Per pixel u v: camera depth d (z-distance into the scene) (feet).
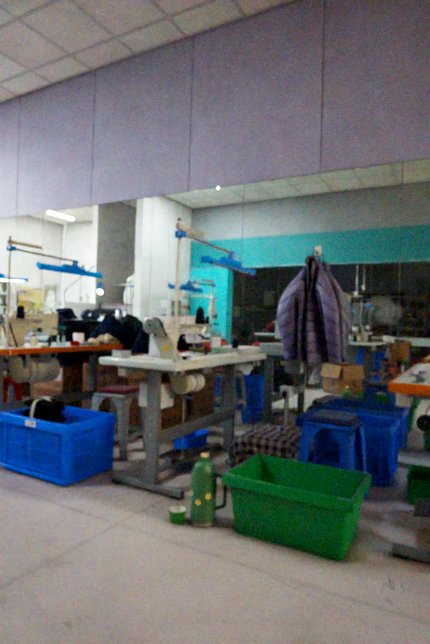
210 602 5.012
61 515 7.126
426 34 9.989
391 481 9.200
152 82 13.830
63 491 8.128
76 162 15.425
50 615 4.687
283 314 10.924
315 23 11.271
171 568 5.690
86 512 7.273
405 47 10.208
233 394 10.871
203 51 12.920
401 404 6.260
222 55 12.605
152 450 8.224
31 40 13.569
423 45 10.019
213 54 12.752
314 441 8.680
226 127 12.514
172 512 6.926
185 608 4.890
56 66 14.971
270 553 6.146
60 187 15.804
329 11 11.095
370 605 5.032
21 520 6.892
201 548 6.228
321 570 5.746
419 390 5.684
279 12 11.760
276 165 11.759
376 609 4.961
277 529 6.366
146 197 13.928
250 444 8.546
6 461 9.143
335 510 5.910
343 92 10.907
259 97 12.022
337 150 10.967
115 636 4.409
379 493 8.510
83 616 4.693
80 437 8.633
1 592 5.049
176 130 13.357
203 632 4.512
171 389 8.625
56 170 15.919
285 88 11.656
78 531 6.605
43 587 5.180
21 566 5.604
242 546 6.320
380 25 10.485
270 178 11.839
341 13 10.946
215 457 10.523
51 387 14.073
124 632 4.472
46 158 16.191
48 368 10.825
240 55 12.321
